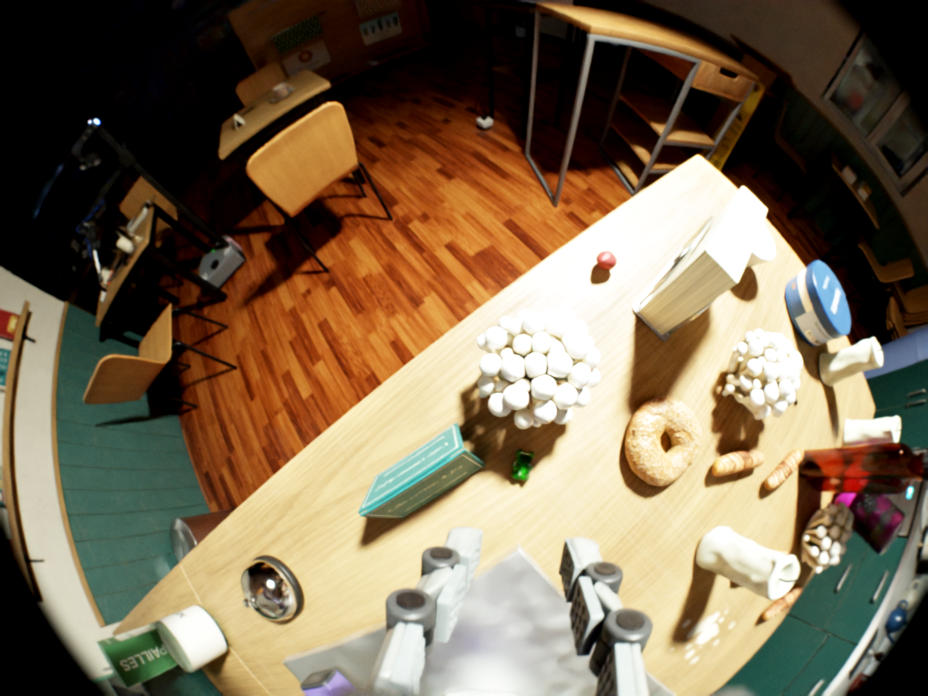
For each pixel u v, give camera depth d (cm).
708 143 99.9
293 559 23.1
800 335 25.9
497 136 164.9
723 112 125.0
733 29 78.4
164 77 144.9
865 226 70.3
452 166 157.4
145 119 175.5
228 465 114.3
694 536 21.6
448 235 141.8
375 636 19.1
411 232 143.9
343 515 24.6
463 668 17.8
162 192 76.5
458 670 17.7
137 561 43.2
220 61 213.6
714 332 27.5
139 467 74.4
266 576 19.5
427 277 135.5
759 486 22.0
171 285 155.4
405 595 5.5
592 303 29.2
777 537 19.4
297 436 117.7
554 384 19.4
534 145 160.6
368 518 24.4
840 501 16.3
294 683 17.0
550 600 19.8
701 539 21.1
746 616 16.6
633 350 27.6
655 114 106.0
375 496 19.9
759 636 14.6
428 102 185.7
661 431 23.0
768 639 39.8
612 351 27.7
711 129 146.1
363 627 20.8
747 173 156.0
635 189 138.7
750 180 153.4
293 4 100.6
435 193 151.2
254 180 66.5
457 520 24.2
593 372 21.6
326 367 126.1
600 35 52.8
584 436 25.6
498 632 19.1
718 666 14.5
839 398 22.9
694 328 27.8
